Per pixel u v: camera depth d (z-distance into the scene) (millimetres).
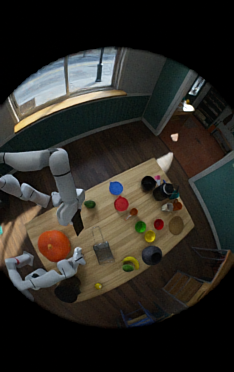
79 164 1998
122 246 905
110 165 2076
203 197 2012
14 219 1510
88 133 2175
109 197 1018
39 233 827
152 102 1991
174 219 1030
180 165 2336
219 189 1567
